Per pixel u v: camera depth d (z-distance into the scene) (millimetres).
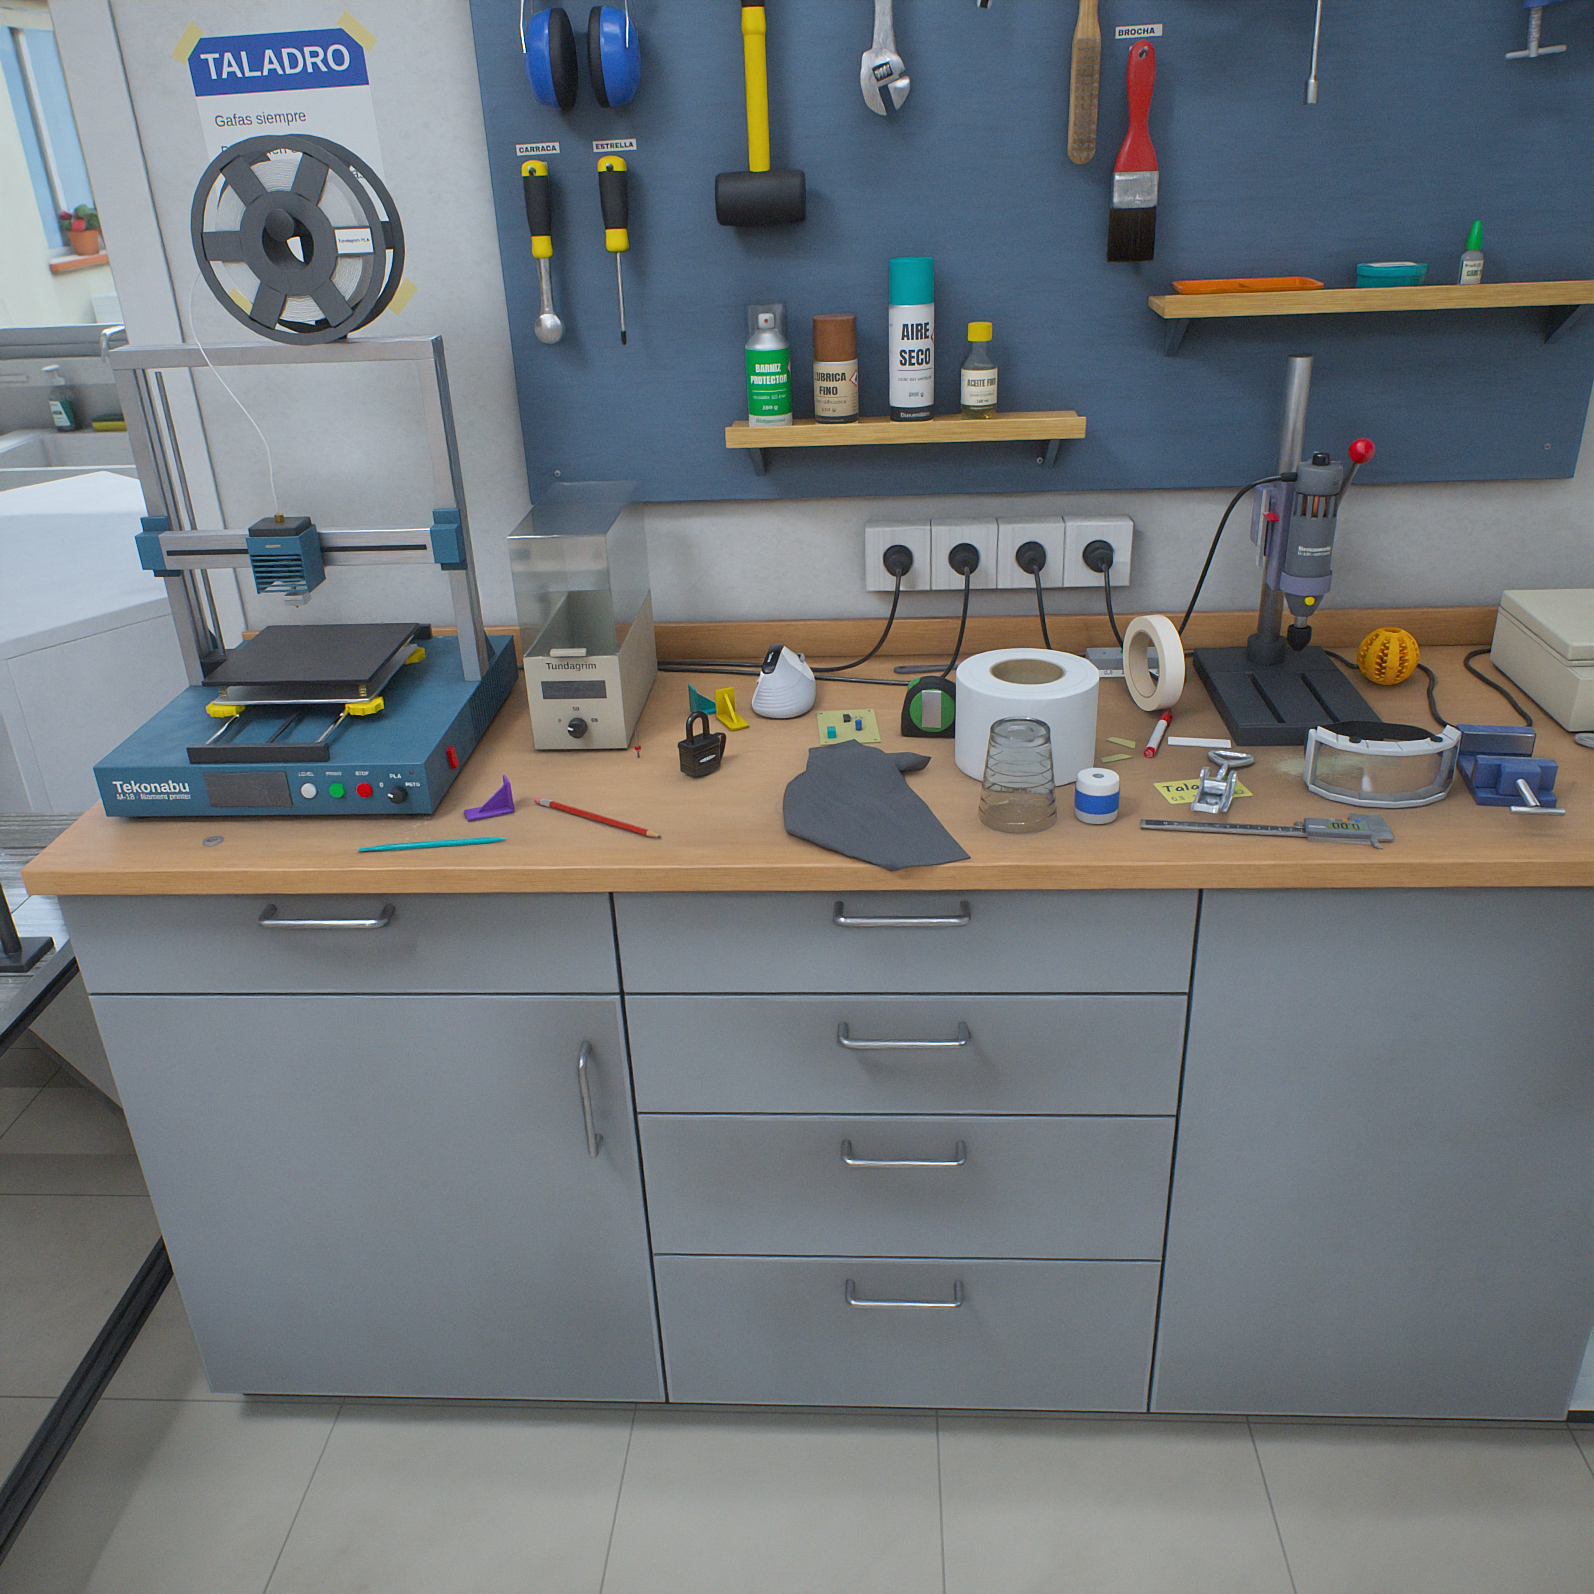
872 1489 1755
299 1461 1827
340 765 1476
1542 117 1558
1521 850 1349
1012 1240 1633
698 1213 1643
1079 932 1445
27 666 1983
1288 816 1432
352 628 1705
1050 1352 1708
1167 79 1564
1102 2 1535
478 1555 1696
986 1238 1634
